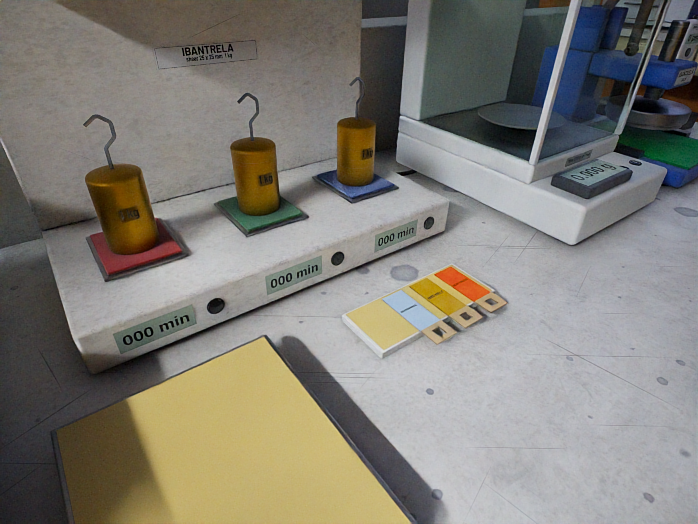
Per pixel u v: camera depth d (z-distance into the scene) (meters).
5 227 0.504
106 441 0.284
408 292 0.441
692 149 0.721
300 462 0.275
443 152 0.632
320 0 0.498
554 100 0.482
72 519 0.245
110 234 0.384
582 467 0.299
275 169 0.448
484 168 0.583
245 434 0.290
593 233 0.535
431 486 0.287
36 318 0.411
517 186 0.549
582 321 0.422
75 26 0.380
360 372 0.365
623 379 0.364
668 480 0.293
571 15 0.435
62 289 0.366
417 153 0.675
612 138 0.617
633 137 0.766
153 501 0.253
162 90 0.445
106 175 0.363
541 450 0.309
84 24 0.383
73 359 0.371
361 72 0.692
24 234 0.519
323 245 0.430
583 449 0.310
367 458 0.302
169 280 0.378
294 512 0.250
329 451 0.281
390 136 0.792
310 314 0.423
